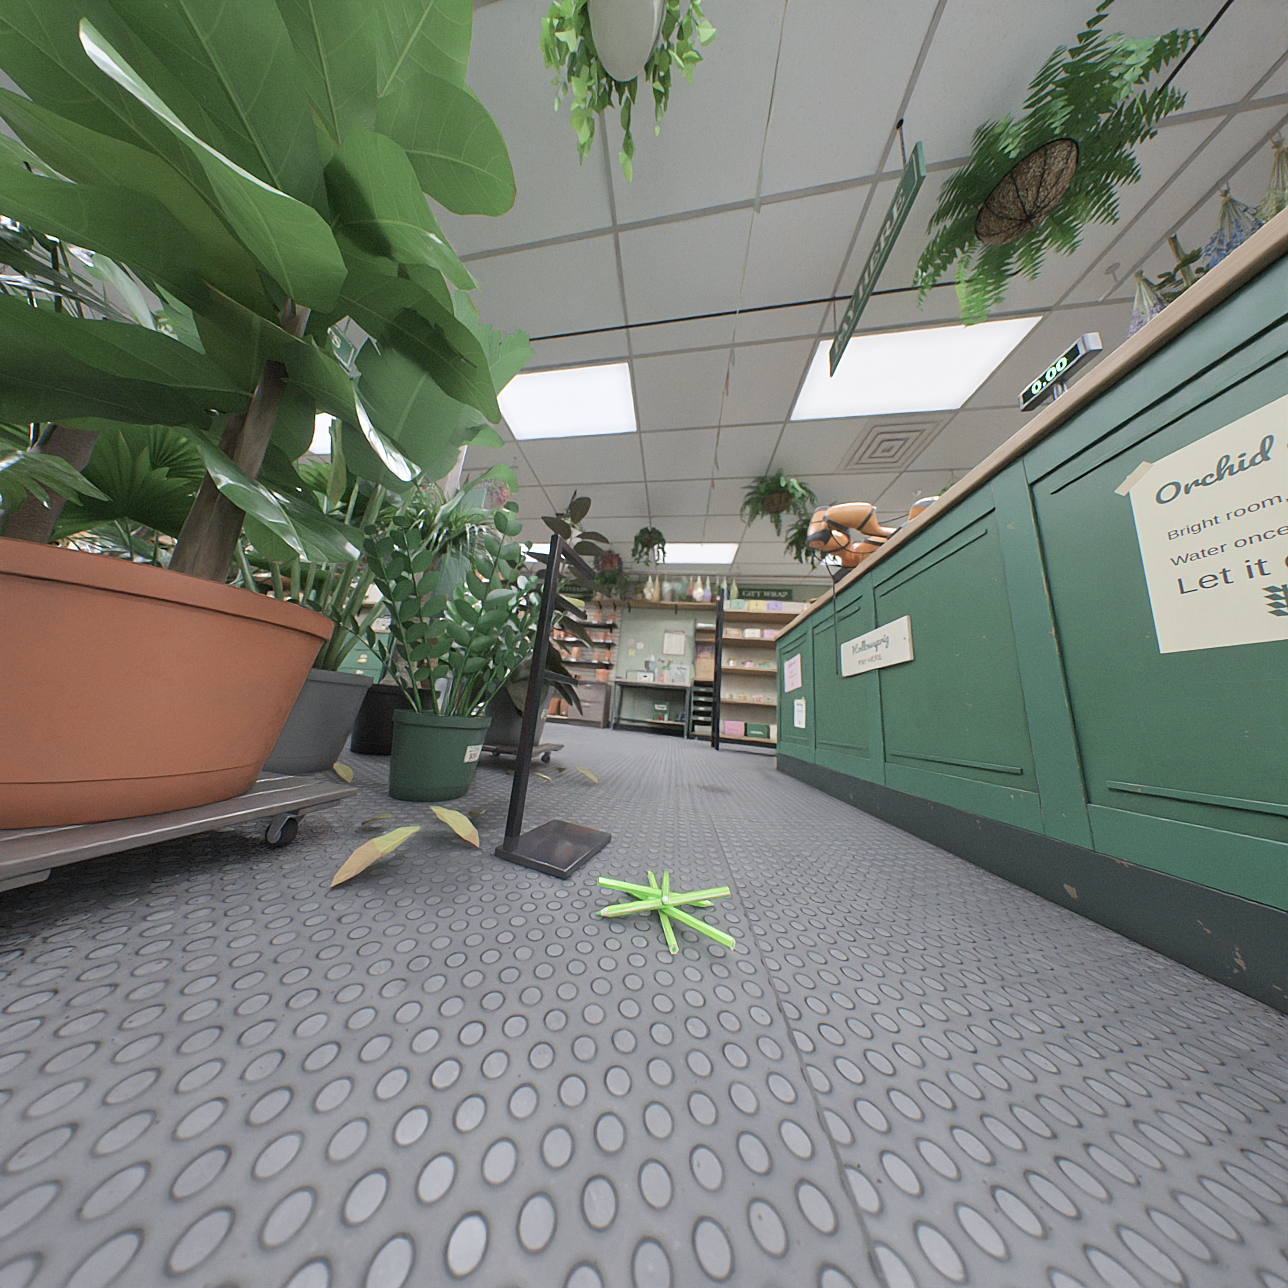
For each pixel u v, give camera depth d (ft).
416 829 1.620
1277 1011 1.163
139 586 1.112
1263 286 1.291
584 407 8.685
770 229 5.284
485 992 0.915
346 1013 0.817
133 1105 0.606
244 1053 0.708
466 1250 0.484
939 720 2.759
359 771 3.190
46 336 1.228
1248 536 1.296
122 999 0.795
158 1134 0.572
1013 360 6.706
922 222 5.056
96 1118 0.584
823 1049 0.850
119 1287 0.428
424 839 1.841
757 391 7.844
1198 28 3.199
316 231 1.189
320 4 1.541
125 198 0.935
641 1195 0.558
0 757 0.984
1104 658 1.717
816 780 4.955
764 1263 0.500
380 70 1.917
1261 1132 0.758
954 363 6.839
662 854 1.968
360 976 0.926
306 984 0.884
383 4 1.800
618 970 1.043
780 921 1.401
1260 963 1.204
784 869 1.932
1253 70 3.730
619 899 1.443
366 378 2.134
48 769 1.026
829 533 5.158
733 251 5.571
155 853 1.431
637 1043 0.816
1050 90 3.690
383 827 1.946
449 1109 0.648
